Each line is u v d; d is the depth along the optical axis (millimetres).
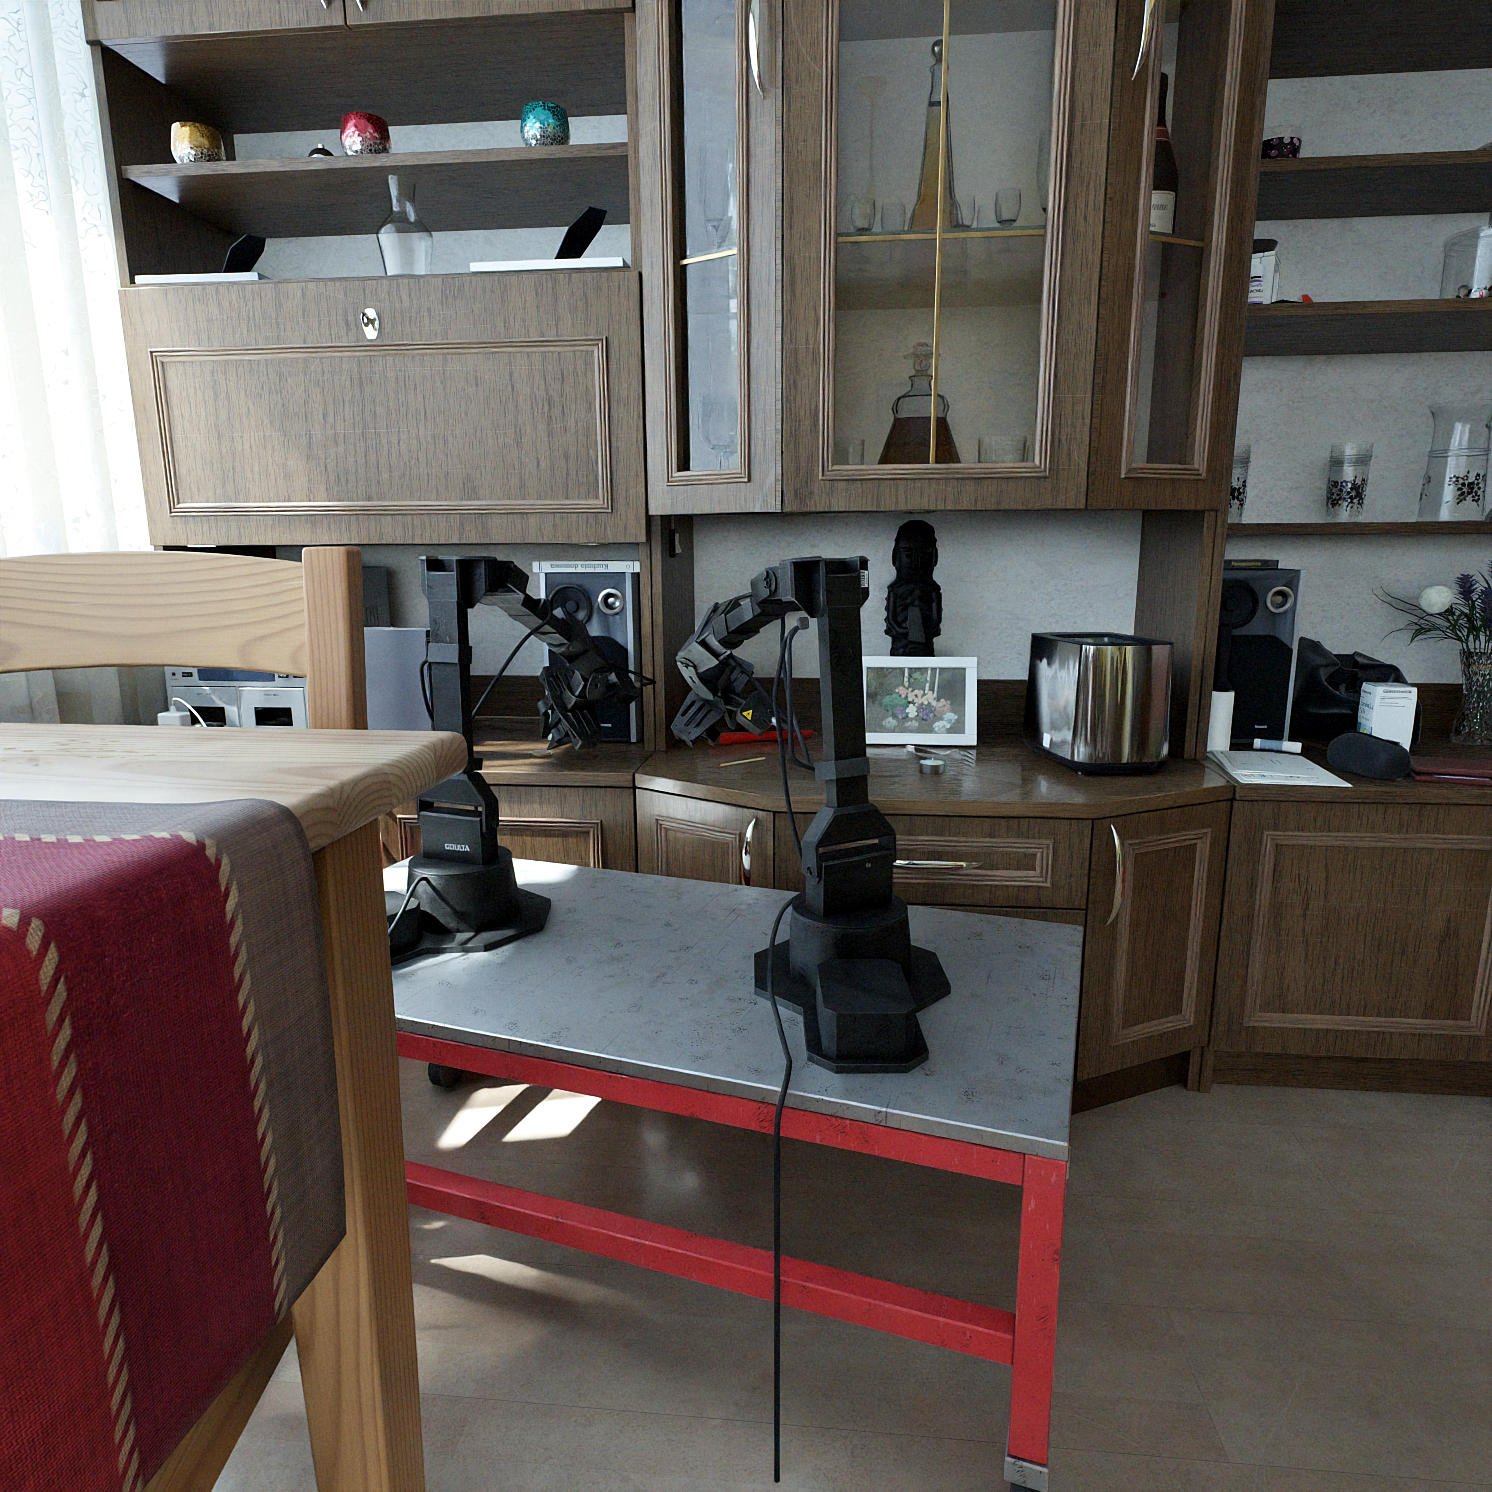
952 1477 903
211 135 1586
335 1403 533
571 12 1437
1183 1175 1334
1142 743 1440
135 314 1586
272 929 349
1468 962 1433
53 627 691
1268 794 1402
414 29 1481
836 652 987
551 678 1543
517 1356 1041
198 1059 315
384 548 1985
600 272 1500
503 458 1573
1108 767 1443
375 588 1863
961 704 1691
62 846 323
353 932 487
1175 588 1632
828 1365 1027
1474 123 1646
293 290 1553
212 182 1595
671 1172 1346
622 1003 992
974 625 1897
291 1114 361
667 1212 1265
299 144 1844
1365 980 1454
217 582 686
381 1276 526
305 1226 373
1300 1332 1067
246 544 1646
